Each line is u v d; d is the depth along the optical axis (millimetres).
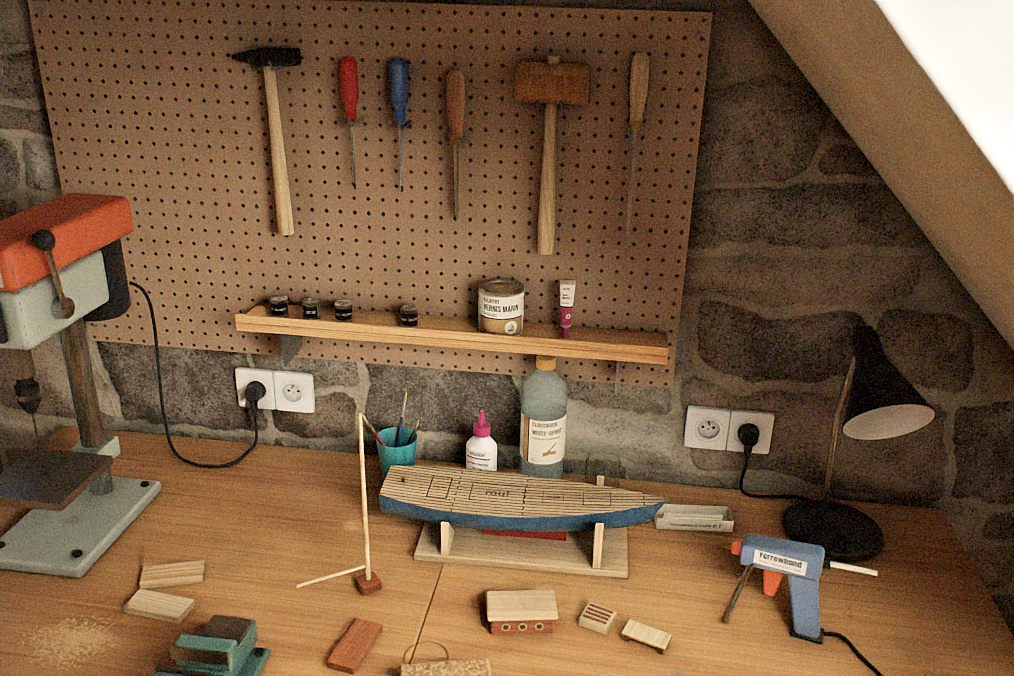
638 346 1399
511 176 1422
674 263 1441
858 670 1193
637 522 1390
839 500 1576
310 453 1683
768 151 1385
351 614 1272
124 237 1566
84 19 1421
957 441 1532
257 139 1459
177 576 1323
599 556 1352
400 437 1598
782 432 1573
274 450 1691
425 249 1493
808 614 1228
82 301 1336
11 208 1617
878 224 1405
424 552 1390
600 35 1318
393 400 1662
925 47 483
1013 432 1511
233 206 1512
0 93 1531
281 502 1530
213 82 1432
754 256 1454
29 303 1216
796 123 1363
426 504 1367
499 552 1395
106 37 1428
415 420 1672
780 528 1492
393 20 1353
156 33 1413
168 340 1637
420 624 1257
